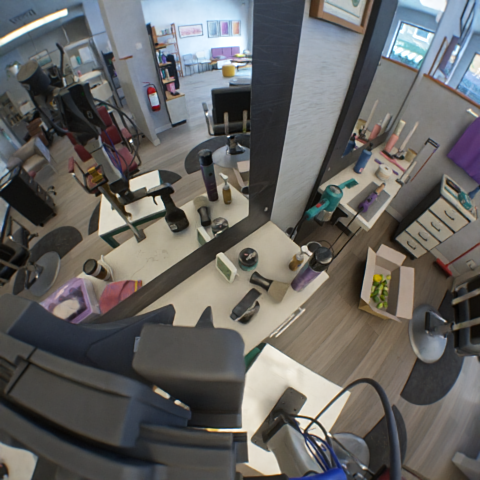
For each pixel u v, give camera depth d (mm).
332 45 305
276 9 170
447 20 421
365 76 434
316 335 1277
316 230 1775
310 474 134
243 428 370
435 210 1120
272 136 407
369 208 812
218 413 52
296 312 1374
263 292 609
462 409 746
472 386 833
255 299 374
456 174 1071
